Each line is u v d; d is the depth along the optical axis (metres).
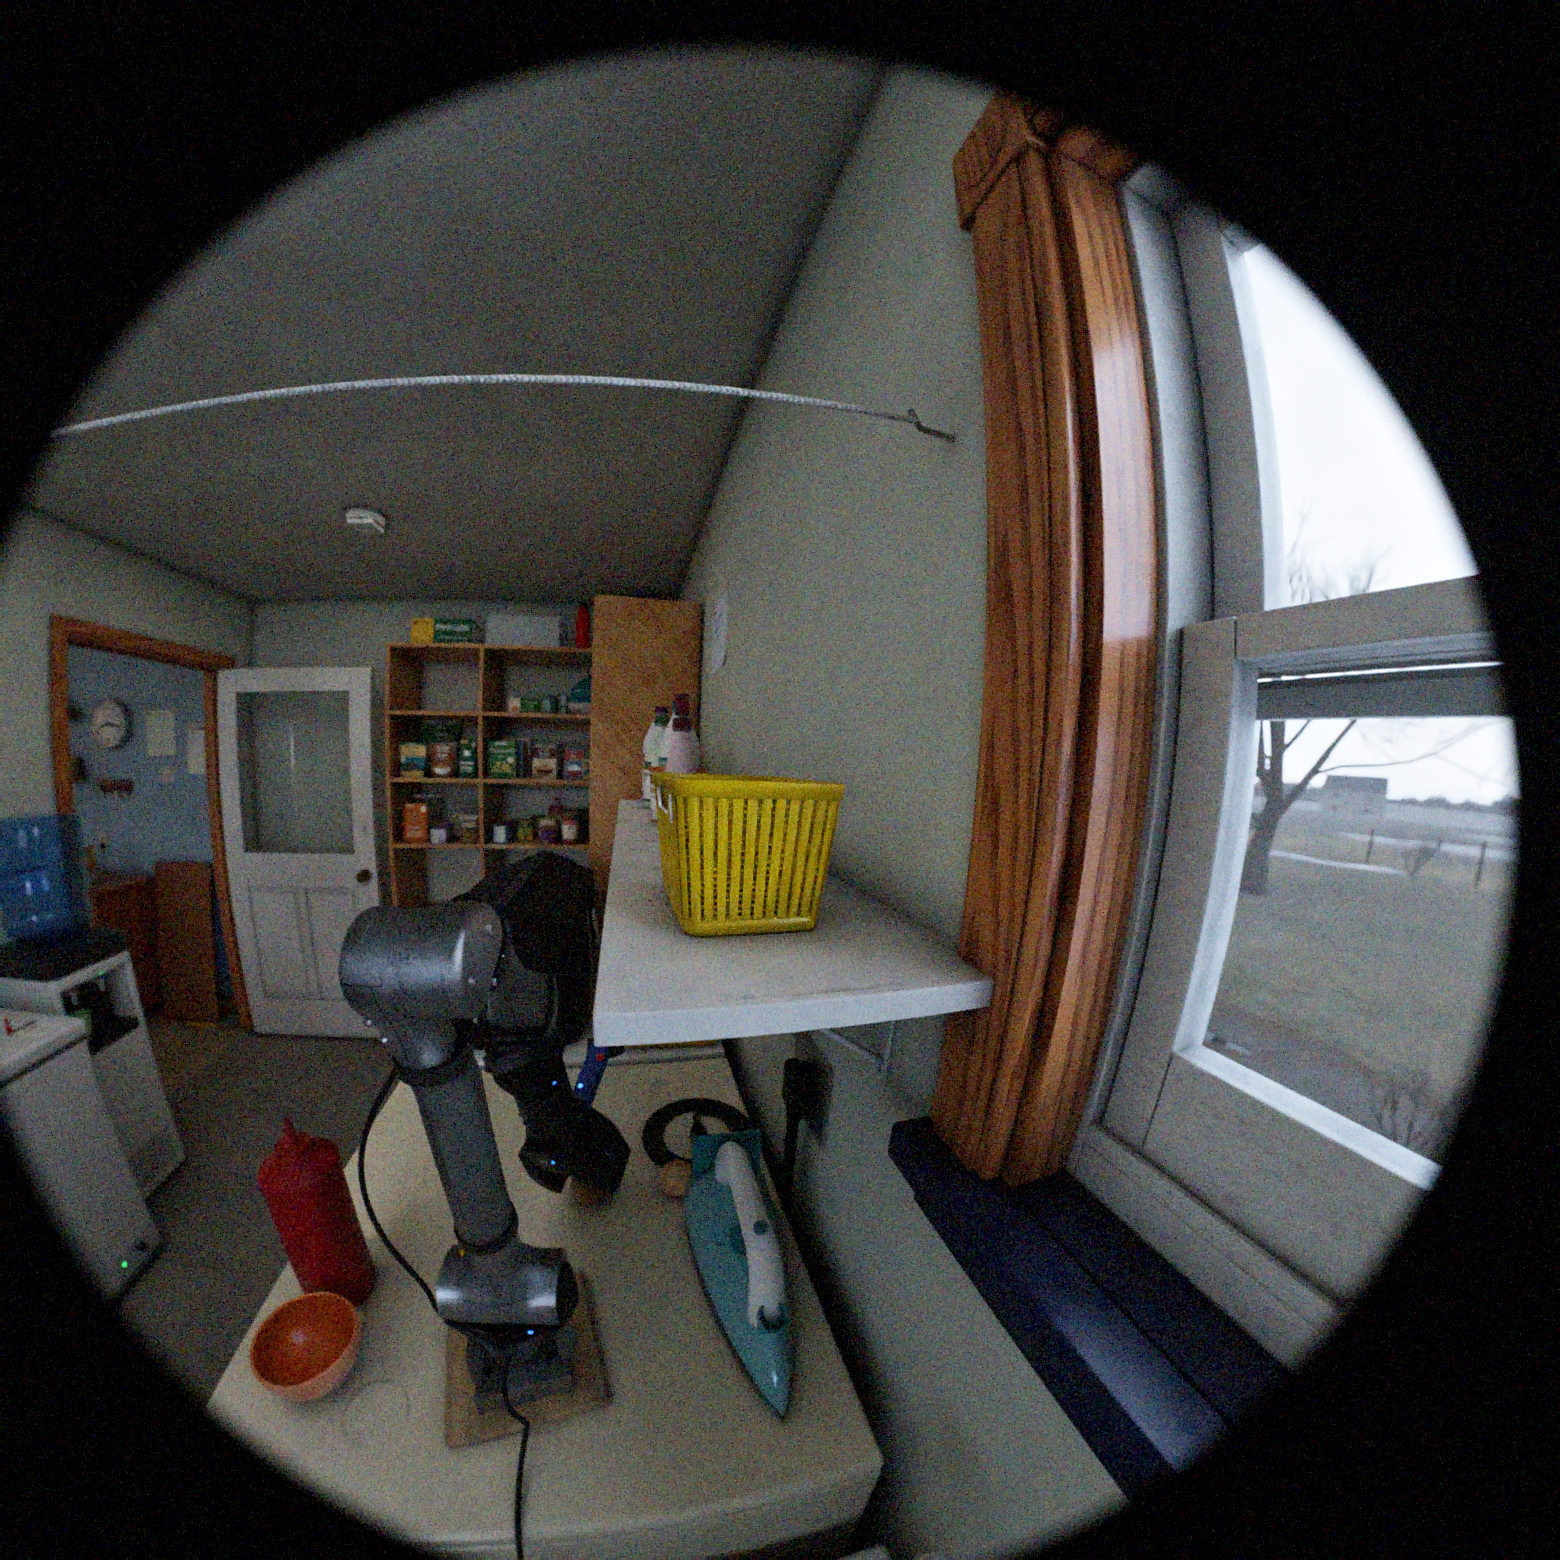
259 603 2.162
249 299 0.563
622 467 1.278
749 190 0.502
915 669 0.404
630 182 0.488
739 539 1.066
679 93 0.367
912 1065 0.397
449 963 0.243
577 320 0.750
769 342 0.810
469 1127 0.287
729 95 0.370
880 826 0.465
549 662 2.488
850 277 0.472
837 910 0.428
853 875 0.520
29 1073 0.720
